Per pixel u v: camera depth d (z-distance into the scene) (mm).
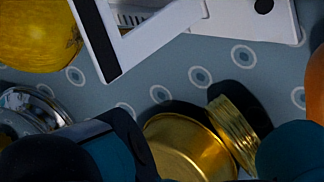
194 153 550
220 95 540
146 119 614
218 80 558
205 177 549
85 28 451
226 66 548
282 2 483
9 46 531
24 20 523
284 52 518
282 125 264
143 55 484
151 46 485
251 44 527
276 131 263
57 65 542
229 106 525
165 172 568
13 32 525
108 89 617
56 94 650
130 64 481
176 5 484
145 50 484
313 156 247
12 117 623
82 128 193
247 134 516
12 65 546
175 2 483
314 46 504
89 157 183
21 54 532
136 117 618
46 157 174
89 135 191
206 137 561
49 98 652
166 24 485
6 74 668
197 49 552
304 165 246
